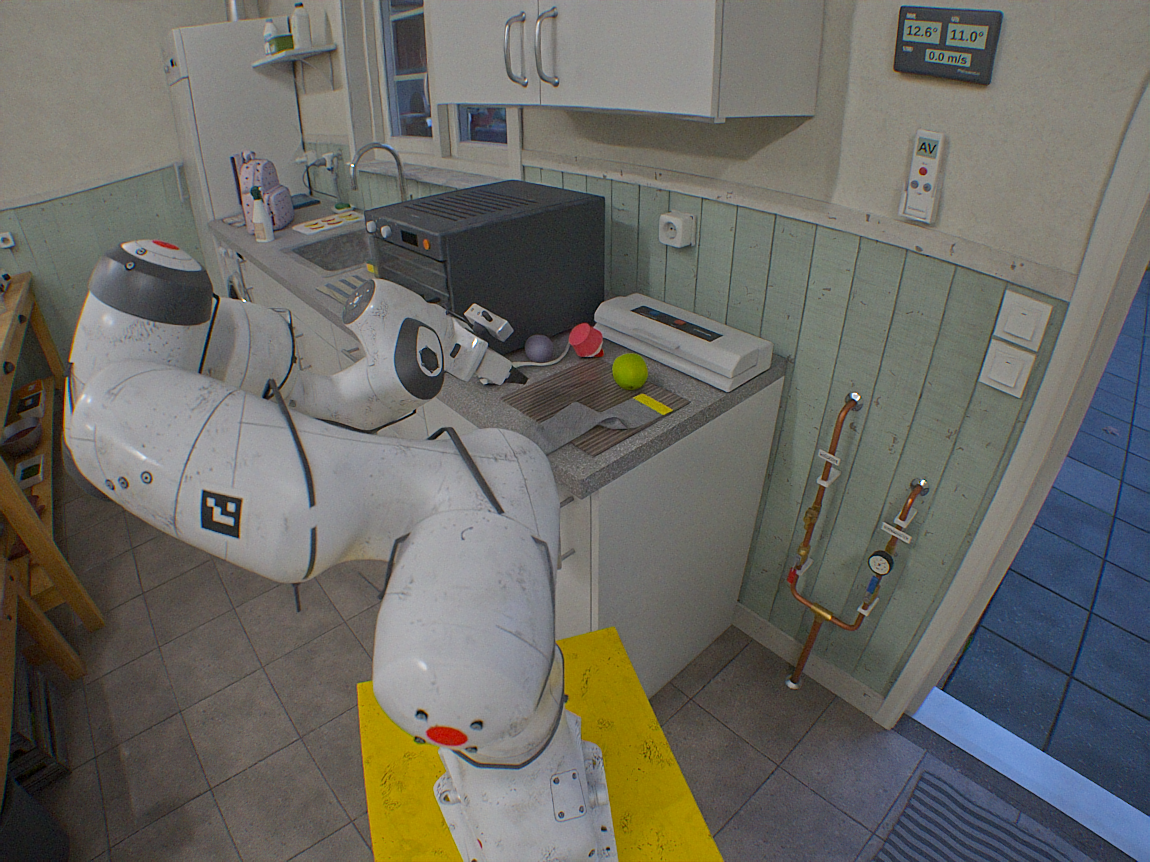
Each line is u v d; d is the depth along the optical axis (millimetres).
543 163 1603
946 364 1015
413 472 385
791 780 1338
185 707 1466
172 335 385
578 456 983
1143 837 1091
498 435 459
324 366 1954
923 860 1109
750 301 1300
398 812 552
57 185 2499
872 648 1397
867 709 1468
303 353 2123
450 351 839
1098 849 1081
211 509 317
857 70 912
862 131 958
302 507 331
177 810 1201
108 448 302
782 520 1478
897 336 1071
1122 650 1525
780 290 1231
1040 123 730
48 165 2432
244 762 1348
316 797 1291
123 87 2529
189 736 1390
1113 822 1119
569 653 734
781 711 1511
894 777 1309
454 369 835
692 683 1604
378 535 403
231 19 2515
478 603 320
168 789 1244
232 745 1386
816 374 1245
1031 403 911
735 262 1288
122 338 359
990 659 1576
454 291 1116
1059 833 1117
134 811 1179
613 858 509
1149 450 2447
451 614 312
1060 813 1153
